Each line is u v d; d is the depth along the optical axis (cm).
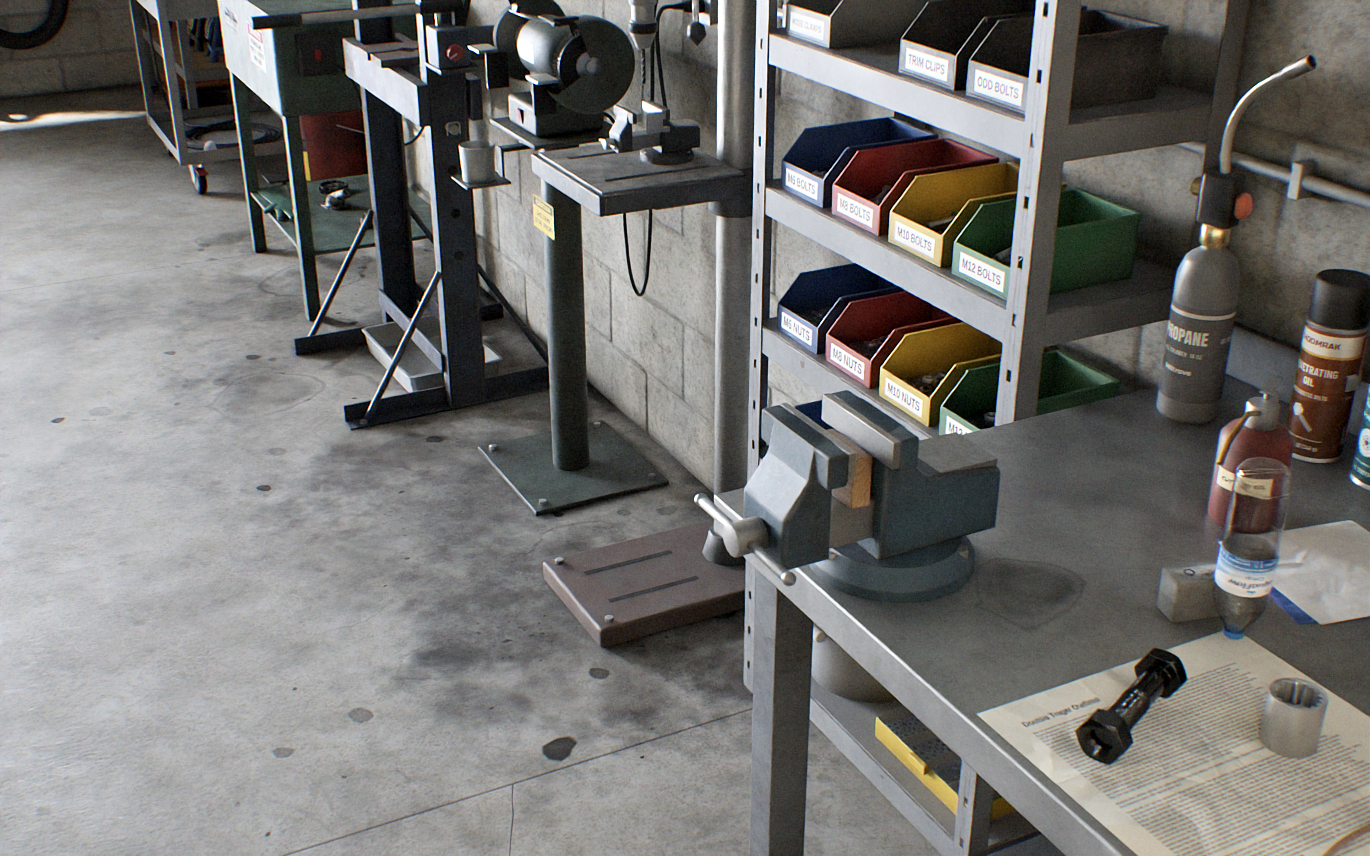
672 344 356.5
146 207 556.6
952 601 146.3
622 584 307.8
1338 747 125.5
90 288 479.0
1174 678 130.2
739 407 301.1
